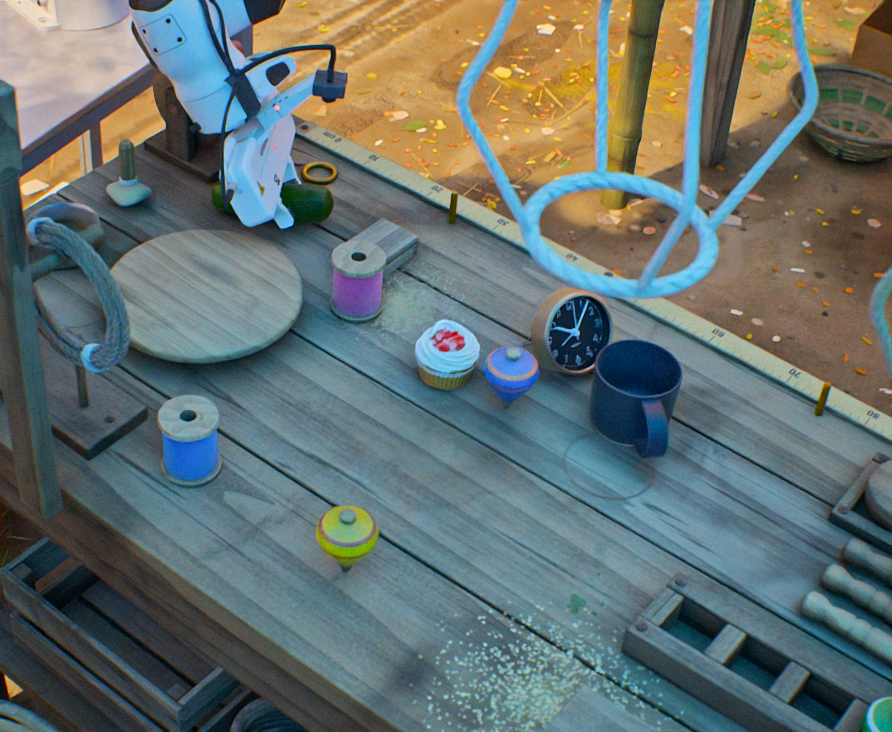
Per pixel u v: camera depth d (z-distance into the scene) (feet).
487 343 5.476
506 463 5.030
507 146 11.213
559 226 10.507
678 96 11.950
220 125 5.495
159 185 6.071
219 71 5.395
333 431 5.087
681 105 11.849
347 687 4.312
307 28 12.356
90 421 4.956
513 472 5.001
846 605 4.656
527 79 11.963
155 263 5.480
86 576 6.628
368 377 5.316
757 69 12.396
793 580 4.723
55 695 6.267
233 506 4.804
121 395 5.058
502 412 5.213
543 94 11.806
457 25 12.551
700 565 4.749
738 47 10.553
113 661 5.835
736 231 10.624
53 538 5.230
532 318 5.596
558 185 3.477
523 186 10.838
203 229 5.869
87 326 5.398
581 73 12.096
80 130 7.003
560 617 4.557
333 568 4.643
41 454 4.508
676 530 4.855
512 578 4.660
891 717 4.053
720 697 4.276
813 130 11.197
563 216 10.599
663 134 11.503
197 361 5.155
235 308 5.321
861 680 4.285
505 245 5.916
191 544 4.673
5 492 5.300
